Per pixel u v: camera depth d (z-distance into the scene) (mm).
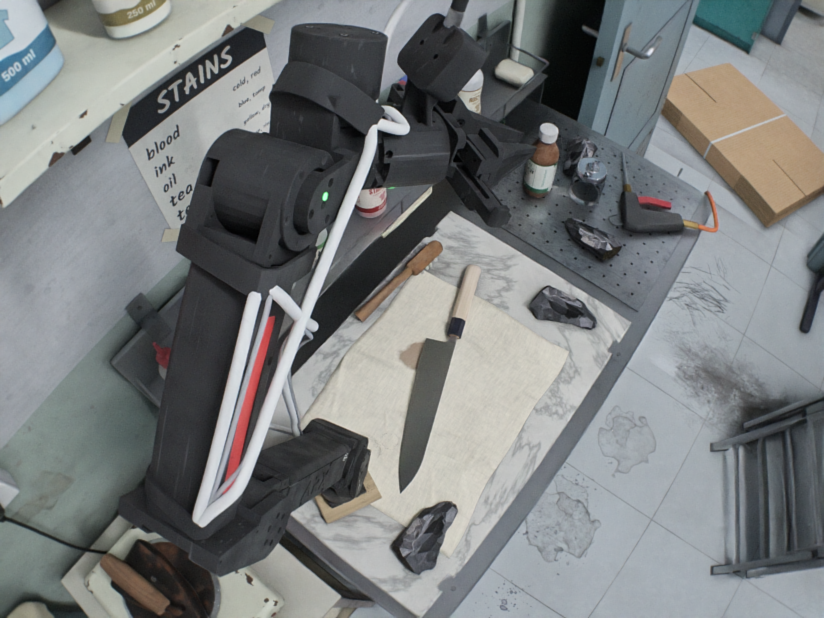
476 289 926
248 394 336
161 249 683
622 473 1658
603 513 1596
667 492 1619
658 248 980
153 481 328
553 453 800
